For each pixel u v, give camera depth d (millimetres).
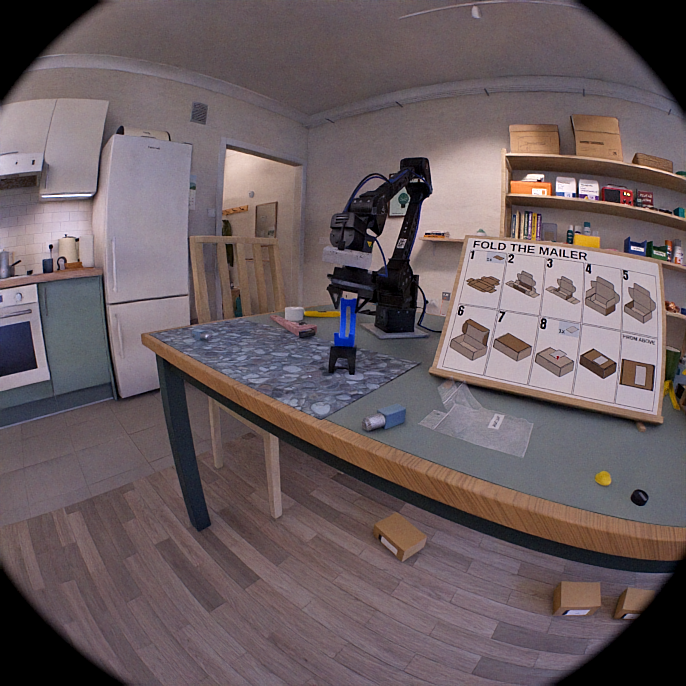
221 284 1234
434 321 1155
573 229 2039
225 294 1241
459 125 2423
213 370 578
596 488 253
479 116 2288
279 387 517
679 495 189
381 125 2897
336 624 664
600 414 418
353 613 704
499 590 732
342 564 891
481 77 2083
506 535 307
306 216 3736
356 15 1475
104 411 1697
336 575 845
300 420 422
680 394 431
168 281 1976
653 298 400
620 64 1055
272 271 1463
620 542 181
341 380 559
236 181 4500
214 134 2565
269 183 4048
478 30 1429
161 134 1819
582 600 546
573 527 215
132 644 450
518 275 556
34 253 1589
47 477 999
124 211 1621
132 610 571
